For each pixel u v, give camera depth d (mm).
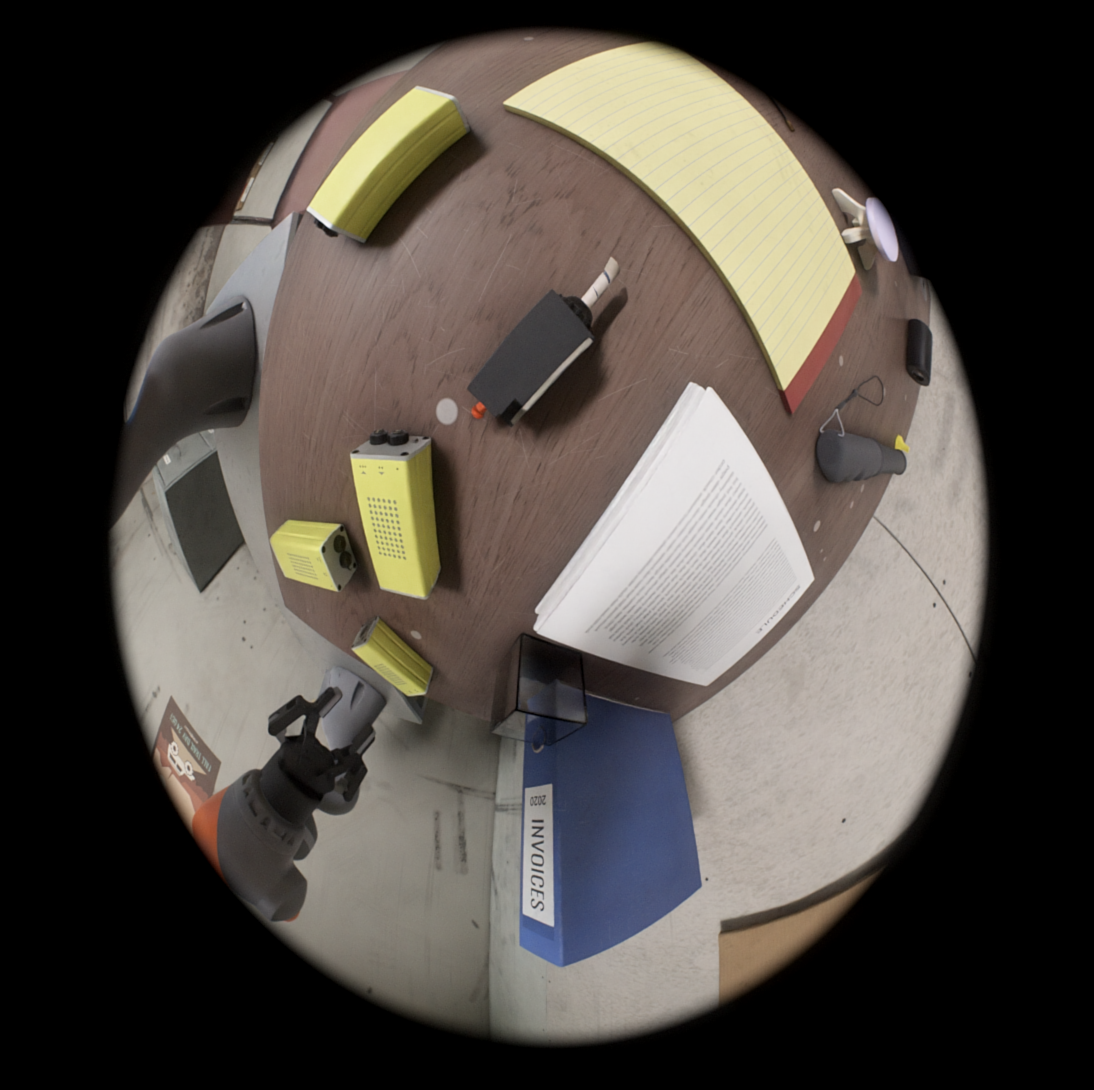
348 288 90
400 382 132
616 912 99
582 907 100
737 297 94
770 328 98
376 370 125
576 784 212
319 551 154
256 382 180
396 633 261
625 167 56
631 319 117
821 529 190
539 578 214
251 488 275
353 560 202
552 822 174
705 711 423
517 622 242
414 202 67
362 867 340
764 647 310
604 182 68
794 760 197
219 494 476
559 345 102
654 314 114
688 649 239
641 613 203
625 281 105
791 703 260
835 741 143
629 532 163
